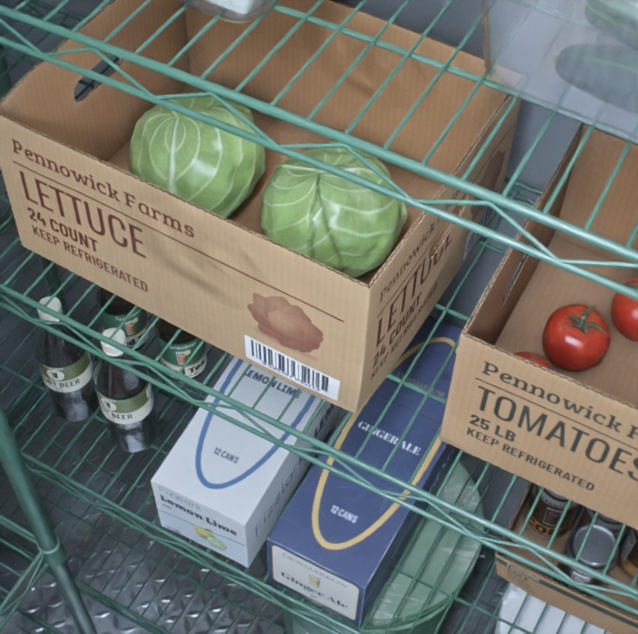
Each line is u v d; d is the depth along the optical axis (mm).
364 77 1177
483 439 995
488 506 1861
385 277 912
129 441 1464
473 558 1410
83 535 2074
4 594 1990
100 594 1818
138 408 1408
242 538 1327
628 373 1082
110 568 2034
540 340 1104
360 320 925
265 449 1360
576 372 1081
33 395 2100
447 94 1131
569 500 997
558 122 1190
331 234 1053
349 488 1330
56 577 1464
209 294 1025
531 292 1142
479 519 984
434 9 1162
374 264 1096
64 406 1485
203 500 1313
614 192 1105
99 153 1222
